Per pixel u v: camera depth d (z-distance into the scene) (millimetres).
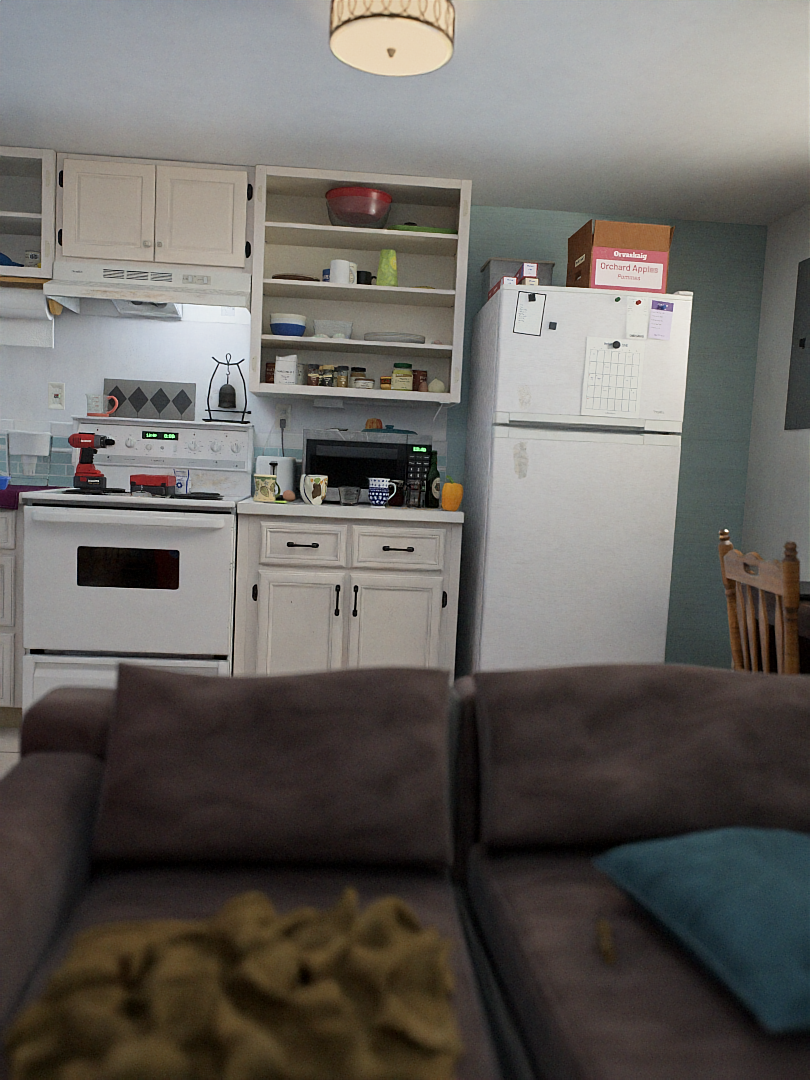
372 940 1186
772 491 3764
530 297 3120
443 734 1452
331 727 1422
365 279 3700
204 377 3796
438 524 3329
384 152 3220
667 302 3166
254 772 1390
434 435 3890
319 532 3281
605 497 3206
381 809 1358
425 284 3820
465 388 3880
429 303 3759
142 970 1077
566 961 1202
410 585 3323
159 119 3006
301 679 1456
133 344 3762
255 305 3463
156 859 1388
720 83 2526
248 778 1384
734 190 3454
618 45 2332
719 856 1249
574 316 3136
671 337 3182
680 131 2891
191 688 1438
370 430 3504
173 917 1256
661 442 3216
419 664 3362
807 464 3490
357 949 1124
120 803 1347
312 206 3755
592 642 3254
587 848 1570
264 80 2654
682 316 3183
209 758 1386
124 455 3725
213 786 1375
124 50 2500
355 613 3288
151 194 3405
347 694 1456
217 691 1439
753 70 2436
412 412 3874
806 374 3503
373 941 1188
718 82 2521
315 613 3315
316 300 3793
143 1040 899
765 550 3805
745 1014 1096
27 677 3215
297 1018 1001
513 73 2527
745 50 2325
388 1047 992
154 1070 864
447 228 3516
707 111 2723
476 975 1456
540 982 1172
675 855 1278
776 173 3241
